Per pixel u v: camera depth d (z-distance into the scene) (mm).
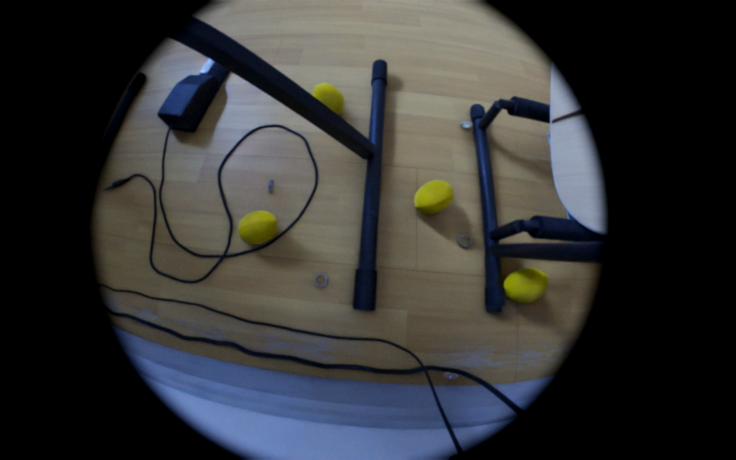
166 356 298
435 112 464
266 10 583
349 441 199
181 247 383
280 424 215
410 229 393
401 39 532
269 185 394
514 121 460
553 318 345
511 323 346
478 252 381
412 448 188
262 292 365
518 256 293
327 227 395
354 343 343
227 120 463
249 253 384
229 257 382
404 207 405
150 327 347
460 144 441
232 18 579
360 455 176
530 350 332
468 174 422
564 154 316
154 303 359
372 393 288
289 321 353
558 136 328
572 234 284
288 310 357
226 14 589
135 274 372
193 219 402
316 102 305
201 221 400
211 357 336
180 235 393
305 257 381
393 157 433
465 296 361
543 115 350
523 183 417
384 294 363
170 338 343
